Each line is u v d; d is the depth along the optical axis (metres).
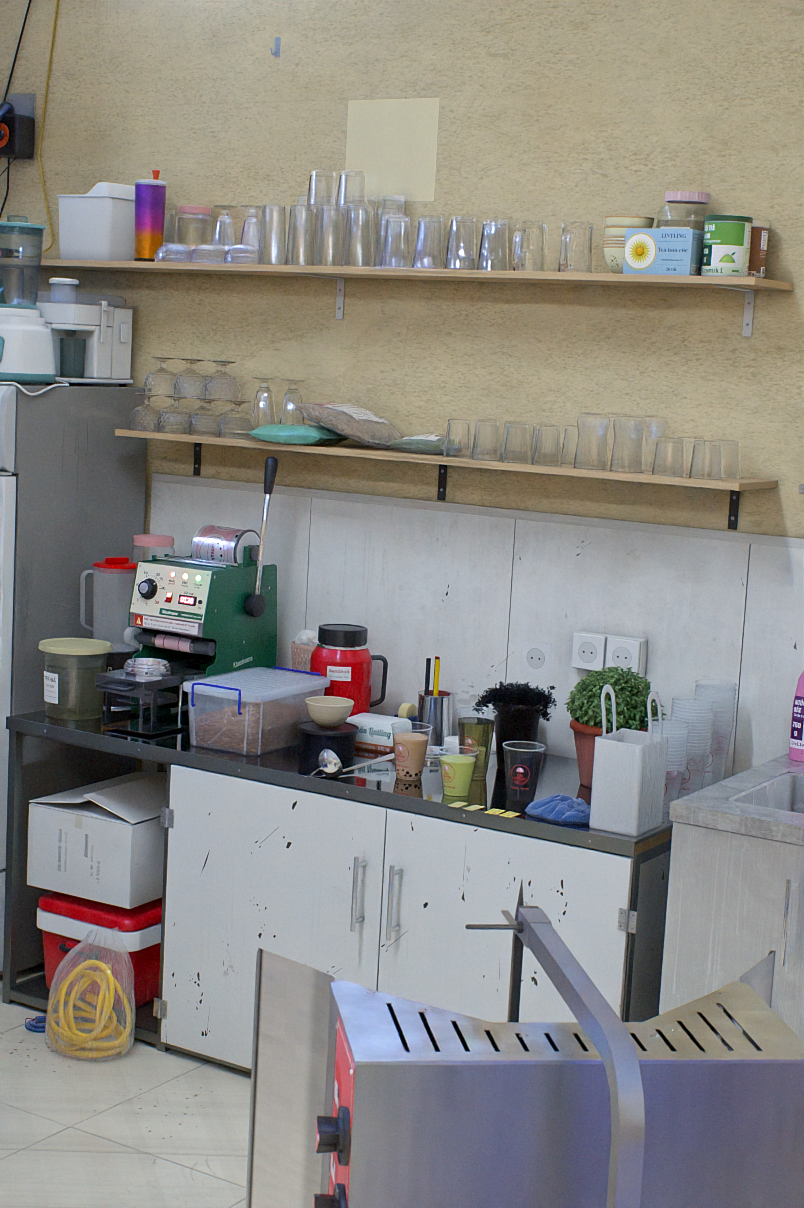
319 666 4.669
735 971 3.651
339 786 4.186
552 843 3.904
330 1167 2.102
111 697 4.640
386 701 4.853
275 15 4.871
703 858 3.667
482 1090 1.959
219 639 4.668
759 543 4.273
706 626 4.360
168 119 5.086
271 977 2.255
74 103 5.257
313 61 4.821
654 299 4.373
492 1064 1.956
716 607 4.343
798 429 4.214
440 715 4.620
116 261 4.928
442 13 4.608
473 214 4.610
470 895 4.022
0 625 4.777
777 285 4.111
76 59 5.240
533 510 4.590
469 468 4.677
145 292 5.179
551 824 3.913
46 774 4.985
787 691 4.268
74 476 4.943
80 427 4.941
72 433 4.917
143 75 5.119
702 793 3.776
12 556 4.781
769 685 4.290
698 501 4.357
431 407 4.720
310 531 4.936
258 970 2.271
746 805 3.692
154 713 4.559
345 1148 1.936
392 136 4.713
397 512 4.787
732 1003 2.170
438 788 4.184
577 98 4.434
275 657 4.881
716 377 4.308
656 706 4.222
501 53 4.531
